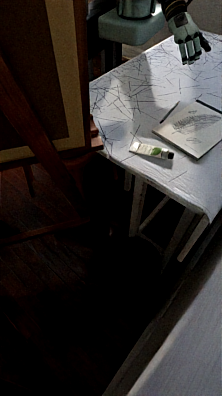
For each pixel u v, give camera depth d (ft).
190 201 1.564
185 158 1.816
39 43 0.954
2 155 1.506
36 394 2.284
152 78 2.577
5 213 4.460
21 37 0.914
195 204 1.544
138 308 3.459
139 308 3.459
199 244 4.080
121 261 2.882
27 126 1.217
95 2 3.844
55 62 1.049
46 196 4.707
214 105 2.257
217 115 2.101
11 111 1.100
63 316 3.393
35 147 1.391
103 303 3.500
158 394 0.845
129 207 4.549
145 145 1.875
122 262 2.875
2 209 4.516
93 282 3.685
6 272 3.778
